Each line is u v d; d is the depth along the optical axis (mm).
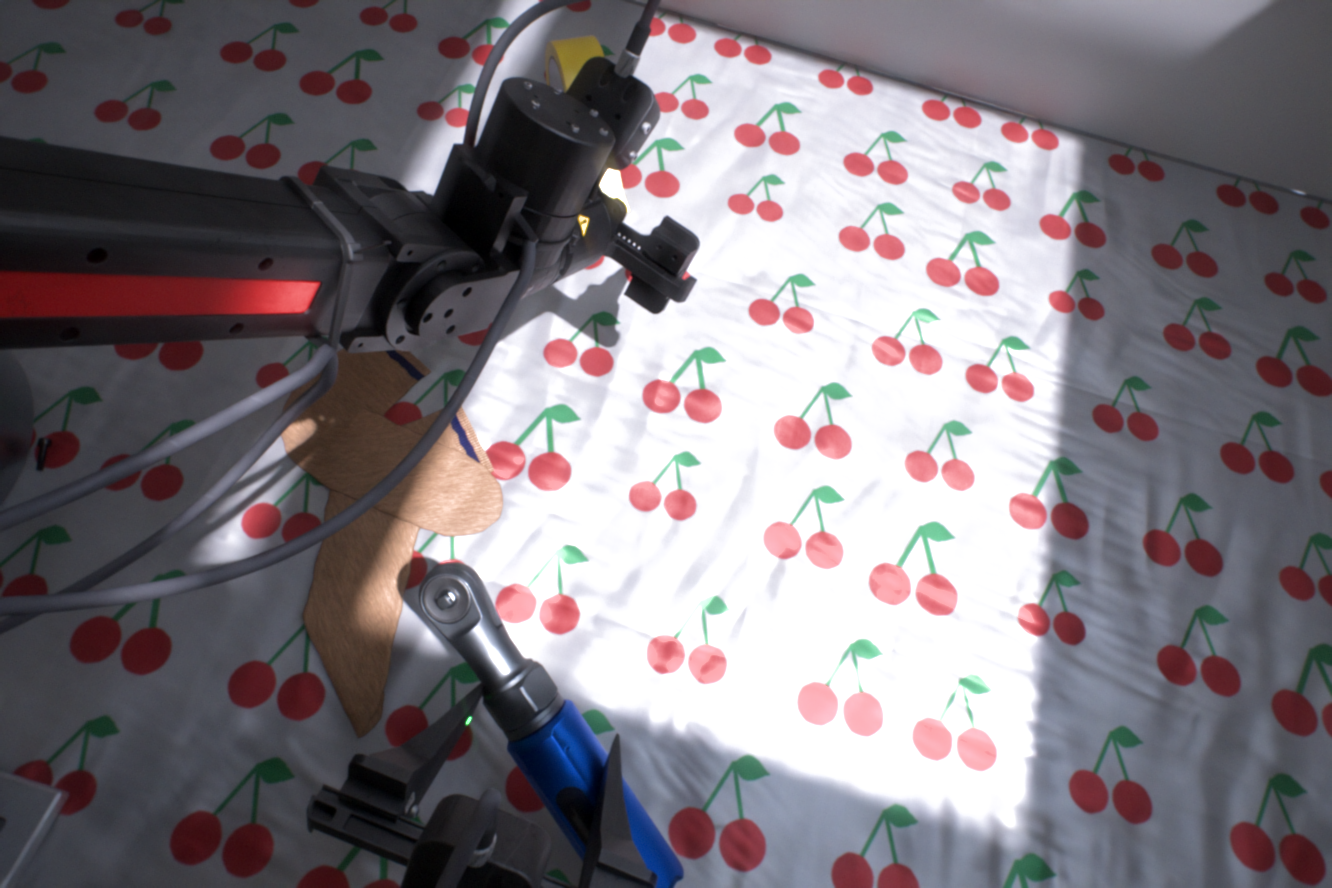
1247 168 802
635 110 461
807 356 671
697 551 591
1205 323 727
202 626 536
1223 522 643
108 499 565
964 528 619
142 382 605
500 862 289
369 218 358
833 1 777
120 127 704
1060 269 738
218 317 303
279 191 333
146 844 480
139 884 472
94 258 252
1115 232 764
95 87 720
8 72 717
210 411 600
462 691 534
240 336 319
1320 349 727
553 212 420
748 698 550
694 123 771
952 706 561
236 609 542
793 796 526
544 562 577
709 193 736
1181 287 742
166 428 591
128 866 475
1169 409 684
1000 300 716
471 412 621
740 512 607
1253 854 539
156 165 292
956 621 587
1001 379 680
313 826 379
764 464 626
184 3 773
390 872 486
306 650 536
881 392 664
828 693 557
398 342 397
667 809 516
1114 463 656
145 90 724
